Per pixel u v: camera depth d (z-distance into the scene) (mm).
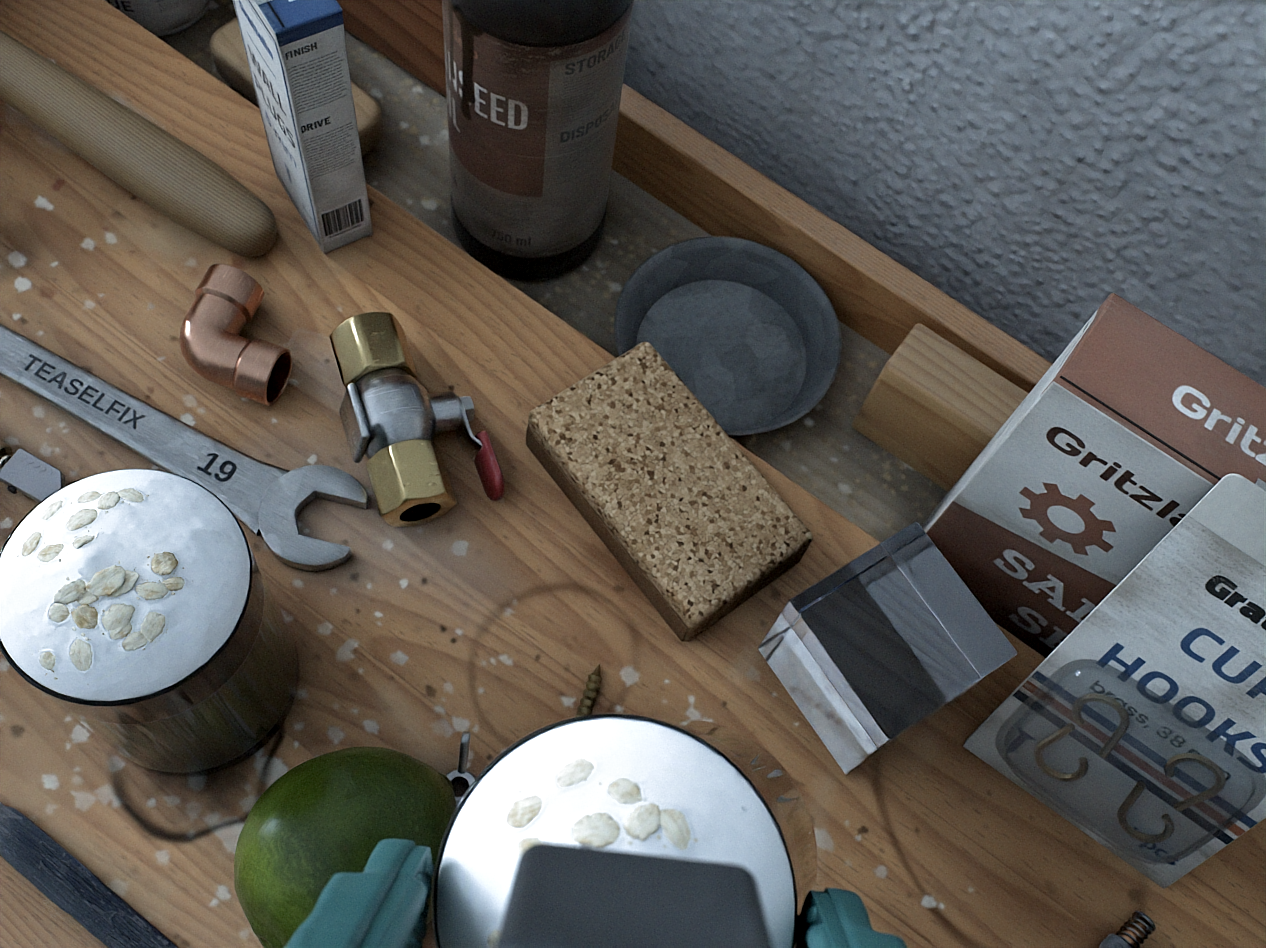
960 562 517
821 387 583
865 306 606
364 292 552
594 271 624
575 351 551
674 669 497
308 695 477
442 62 640
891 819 482
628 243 633
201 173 535
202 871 448
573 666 493
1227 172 485
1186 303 548
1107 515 434
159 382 523
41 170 559
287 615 489
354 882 226
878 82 563
